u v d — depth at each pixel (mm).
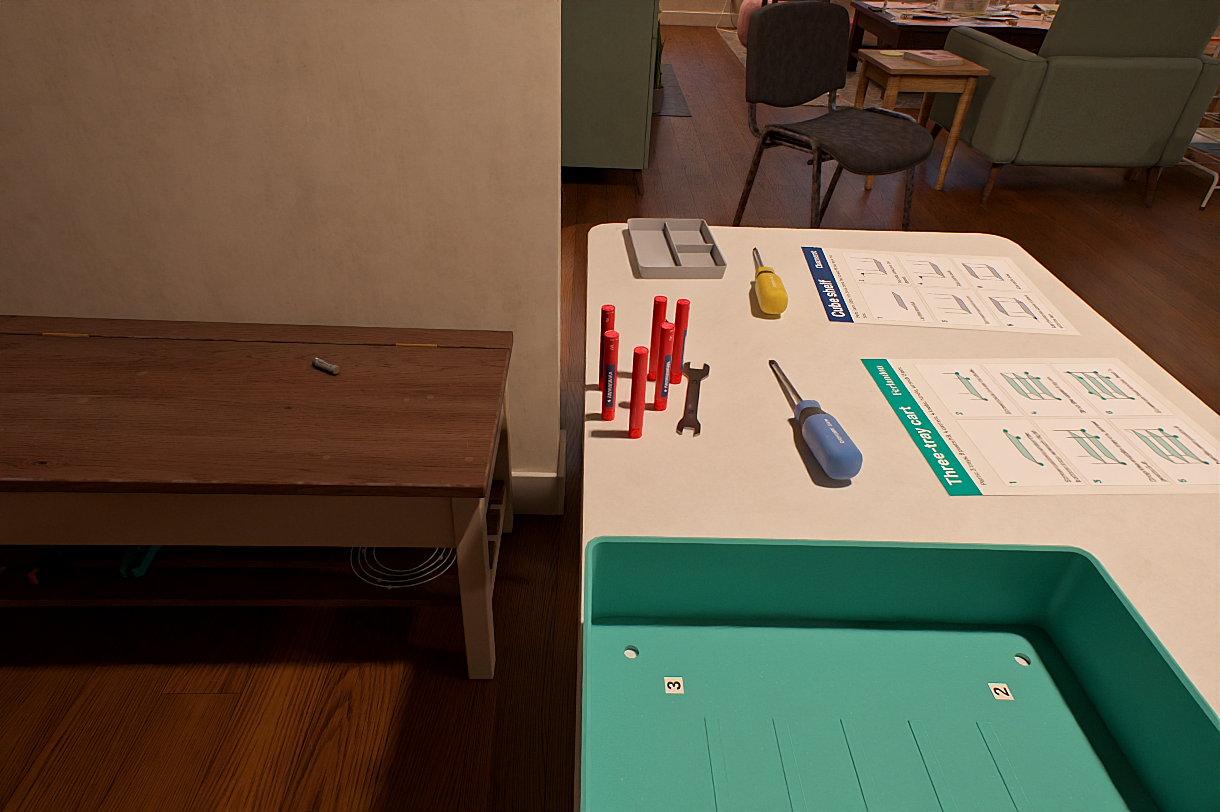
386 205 1274
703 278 950
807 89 2722
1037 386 774
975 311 907
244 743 1210
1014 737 449
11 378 1196
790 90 2674
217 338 1321
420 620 1414
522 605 1452
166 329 1338
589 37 2983
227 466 1047
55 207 1269
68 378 1203
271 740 1215
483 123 1202
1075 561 481
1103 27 3033
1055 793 423
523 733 1239
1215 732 384
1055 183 3709
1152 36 3064
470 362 1293
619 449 661
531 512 1653
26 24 1119
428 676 1318
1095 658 468
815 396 743
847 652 491
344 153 1225
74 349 1272
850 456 616
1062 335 867
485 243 1315
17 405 1140
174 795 1143
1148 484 653
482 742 1224
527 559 1550
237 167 1235
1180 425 727
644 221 1064
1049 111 3186
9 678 1293
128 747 1200
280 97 1177
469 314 1392
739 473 641
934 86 3302
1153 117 3213
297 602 1257
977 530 597
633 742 434
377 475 1044
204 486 1025
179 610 1415
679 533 579
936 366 799
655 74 4414
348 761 1191
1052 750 444
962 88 3316
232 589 1266
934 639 503
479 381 1246
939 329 867
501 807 1142
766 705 457
